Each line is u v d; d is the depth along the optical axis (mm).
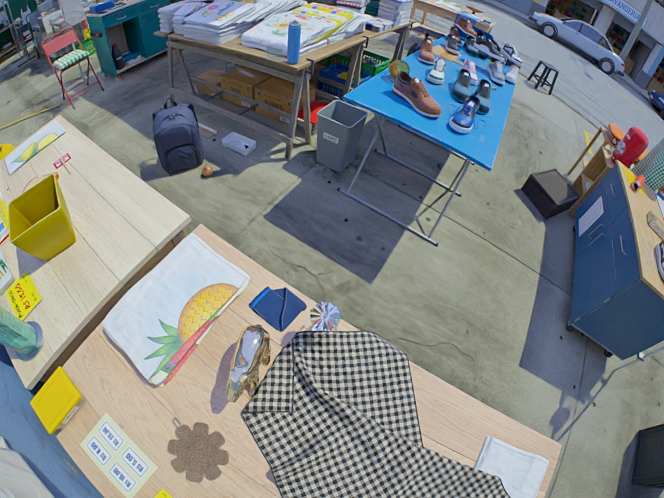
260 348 569
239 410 587
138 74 2874
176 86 2689
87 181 904
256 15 1742
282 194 1951
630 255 1134
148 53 2859
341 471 533
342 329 719
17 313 597
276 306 725
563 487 1015
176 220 847
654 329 1057
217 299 680
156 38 2817
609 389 1337
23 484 231
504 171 2396
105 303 697
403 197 2048
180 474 487
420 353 1450
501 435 586
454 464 533
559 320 1612
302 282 1616
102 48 2454
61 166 939
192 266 719
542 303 1675
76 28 3115
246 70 2437
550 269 1839
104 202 859
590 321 1352
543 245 1959
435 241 1838
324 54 1689
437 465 535
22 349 515
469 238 1908
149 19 2571
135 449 496
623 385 1347
